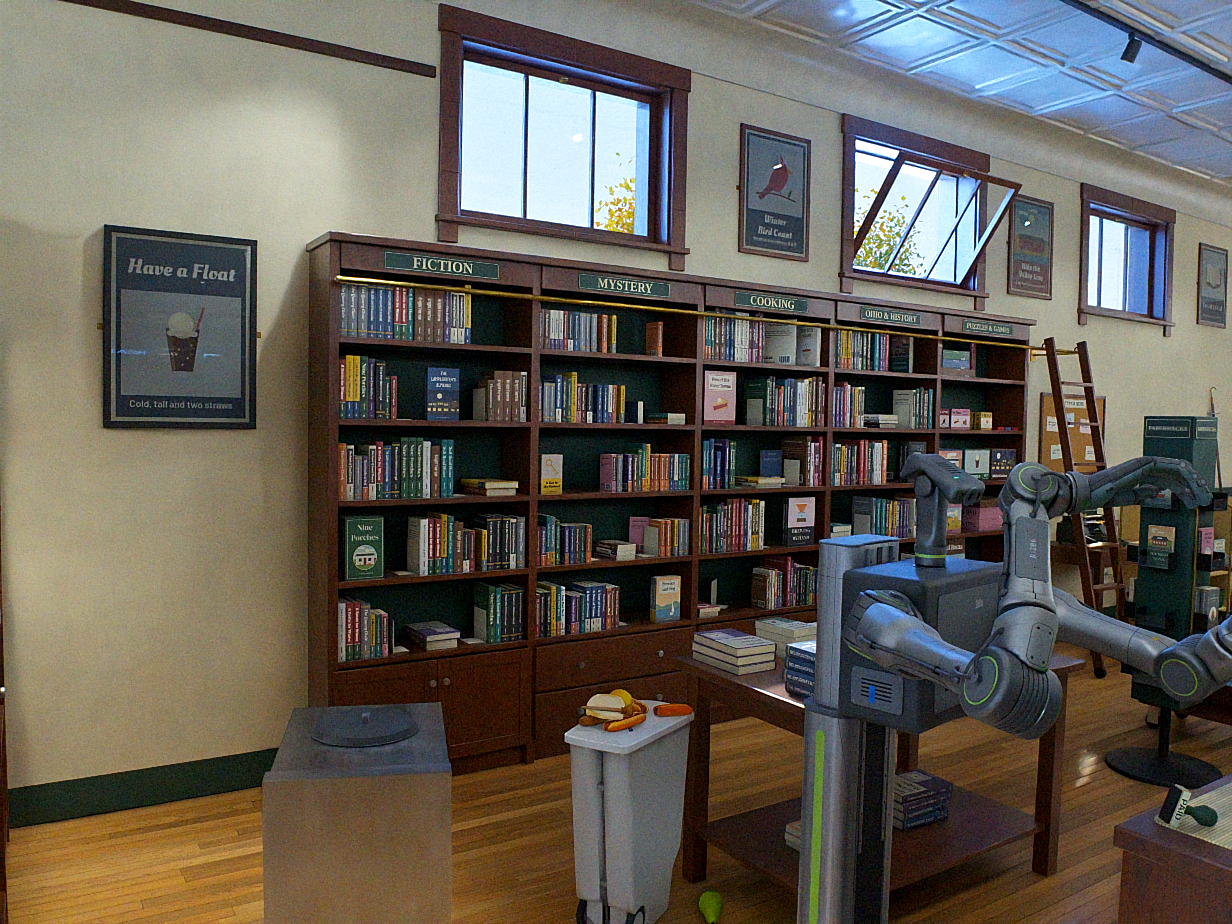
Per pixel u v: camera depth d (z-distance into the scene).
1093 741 4.531
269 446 3.774
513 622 4.086
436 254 3.789
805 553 5.192
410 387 4.071
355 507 3.964
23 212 3.267
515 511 4.202
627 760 2.621
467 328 3.921
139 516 3.524
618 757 2.633
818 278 5.374
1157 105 5.744
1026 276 6.430
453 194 4.125
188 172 3.558
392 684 3.769
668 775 2.844
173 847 3.241
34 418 3.319
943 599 1.766
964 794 3.406
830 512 5.494
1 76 3.206
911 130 5.732
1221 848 1.330
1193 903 1.331
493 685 4.016
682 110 4.773
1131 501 1.456
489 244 4.256
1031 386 6.541
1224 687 4.574
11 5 3.209
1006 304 6.343
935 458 1.896
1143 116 5.993
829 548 1.959
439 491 3.881
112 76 3.397
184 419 3.582
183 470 3.601
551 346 4.142
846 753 1.938
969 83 5.534
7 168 3.233
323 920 2.001
